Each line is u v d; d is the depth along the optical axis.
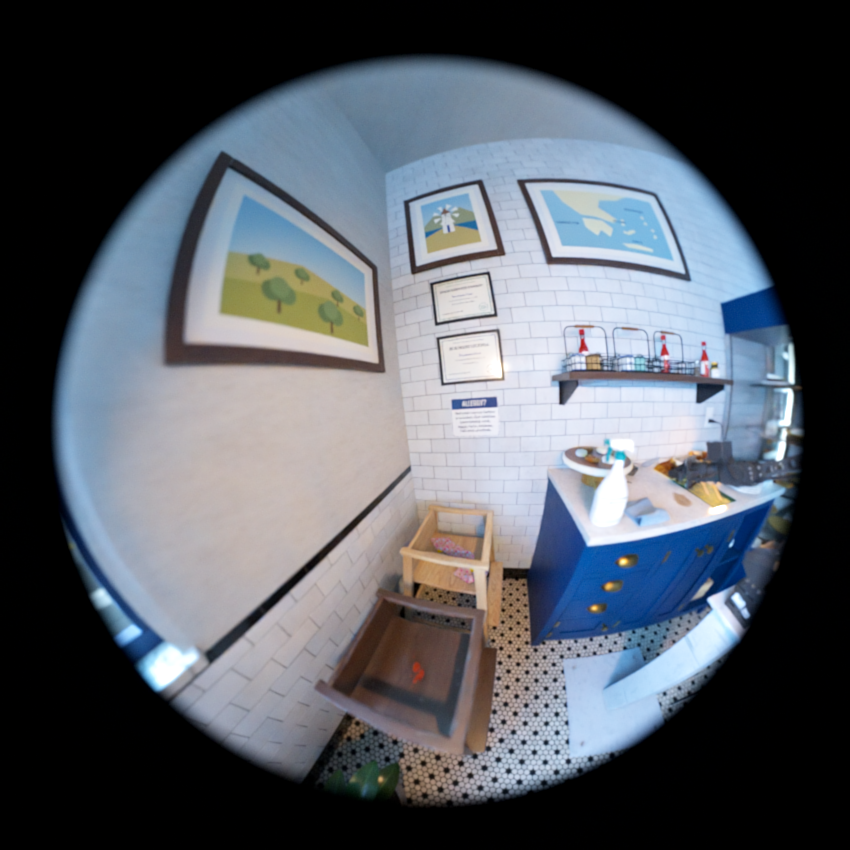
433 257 0.745
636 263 0.403
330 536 0.472
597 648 0.390
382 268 0.761
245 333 0.253
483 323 0.778
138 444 0.093
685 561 0.244
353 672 0.244
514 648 0.564
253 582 0.232
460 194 0.587
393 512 0.844
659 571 0.293
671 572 0.275
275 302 0.303
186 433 0.170
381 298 0.773
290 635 0.255
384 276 0.785
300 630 0.285
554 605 0.476
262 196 0.165
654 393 0.549
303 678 0.216
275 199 0.197
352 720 0.242
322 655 0.306
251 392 0.291
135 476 0.084
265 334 0.297
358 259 0.563
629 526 0.335
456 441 0.949
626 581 0.348
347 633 0.428
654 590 0.307
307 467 0.429
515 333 0.743
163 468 0.129
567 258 0.539
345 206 0.438
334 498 0.510
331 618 0.391
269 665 0.167
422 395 0.955
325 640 0.340
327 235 0.395
